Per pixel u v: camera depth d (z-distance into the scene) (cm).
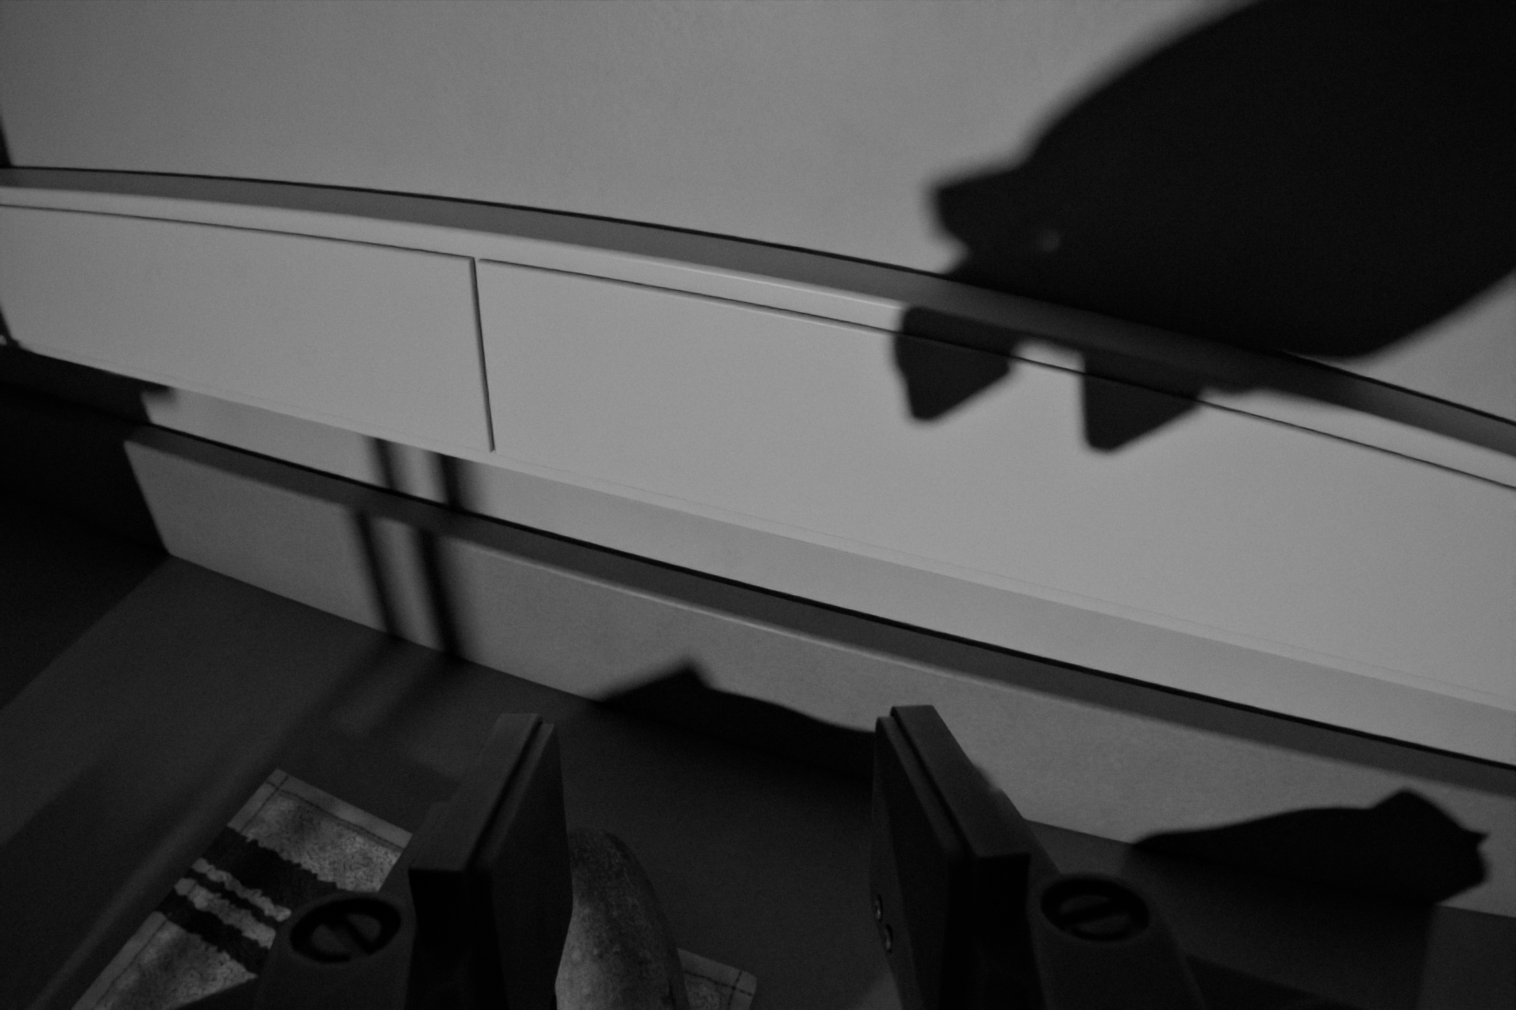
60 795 29.2
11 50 27.3
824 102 21.3
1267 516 21.1
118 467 38.1
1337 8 16.0
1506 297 18.2
